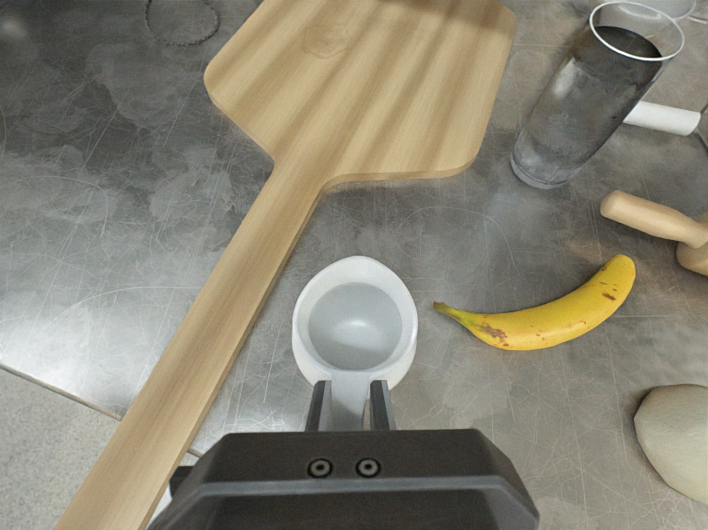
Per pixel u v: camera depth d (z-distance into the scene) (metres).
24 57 0.388
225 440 0.124
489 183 0.360
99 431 1.035
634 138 0.400
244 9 0.449
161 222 0.317
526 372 0.284
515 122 0.398
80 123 0.357
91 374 0.262
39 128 0.351
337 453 0.120
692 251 0.316
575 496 0.250
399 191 0.348
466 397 0.273
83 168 0.335
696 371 0.294
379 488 0.109
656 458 0.254
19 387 1.070
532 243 0.334
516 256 0.327
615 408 0.277
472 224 0.338
